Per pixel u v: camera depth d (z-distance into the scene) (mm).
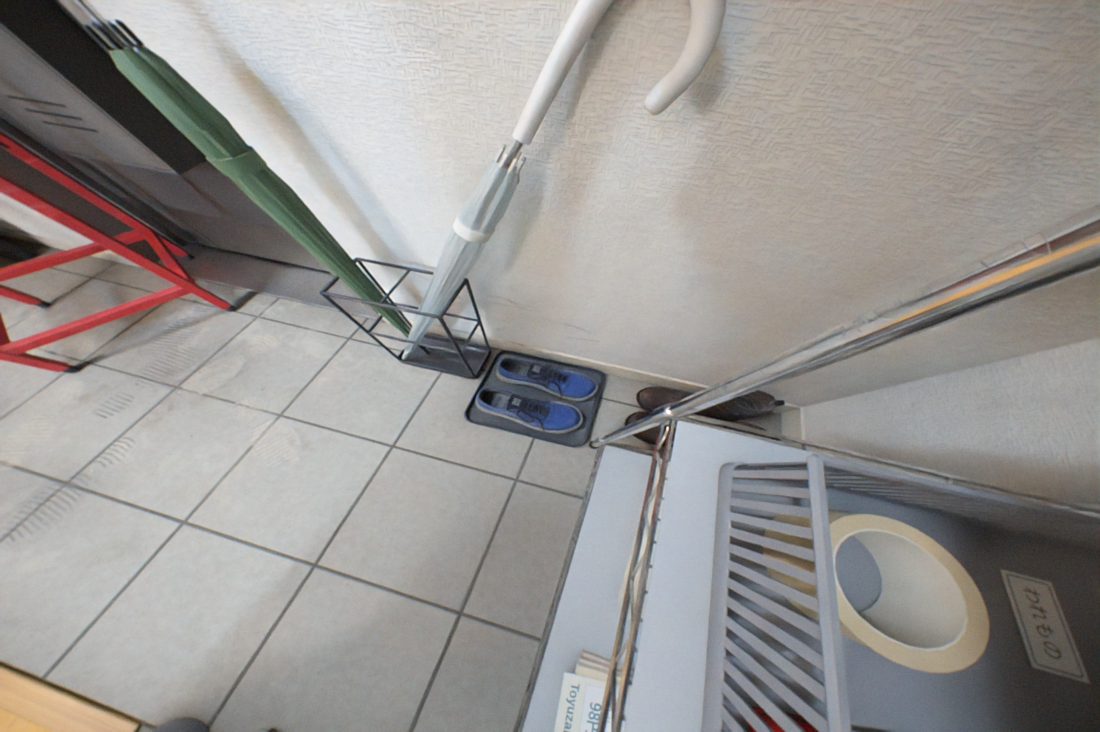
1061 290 305
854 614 191
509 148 295
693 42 189
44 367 729
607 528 526
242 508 630
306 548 597
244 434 709
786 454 294
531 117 256
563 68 225
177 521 617
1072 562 250
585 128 277
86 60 449
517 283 536
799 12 186
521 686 504
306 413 739
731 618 207
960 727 200
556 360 819
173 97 267
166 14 276
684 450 293
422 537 611
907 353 450
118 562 578
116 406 737
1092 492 311
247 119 359
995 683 212
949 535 258
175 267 803
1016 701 207
